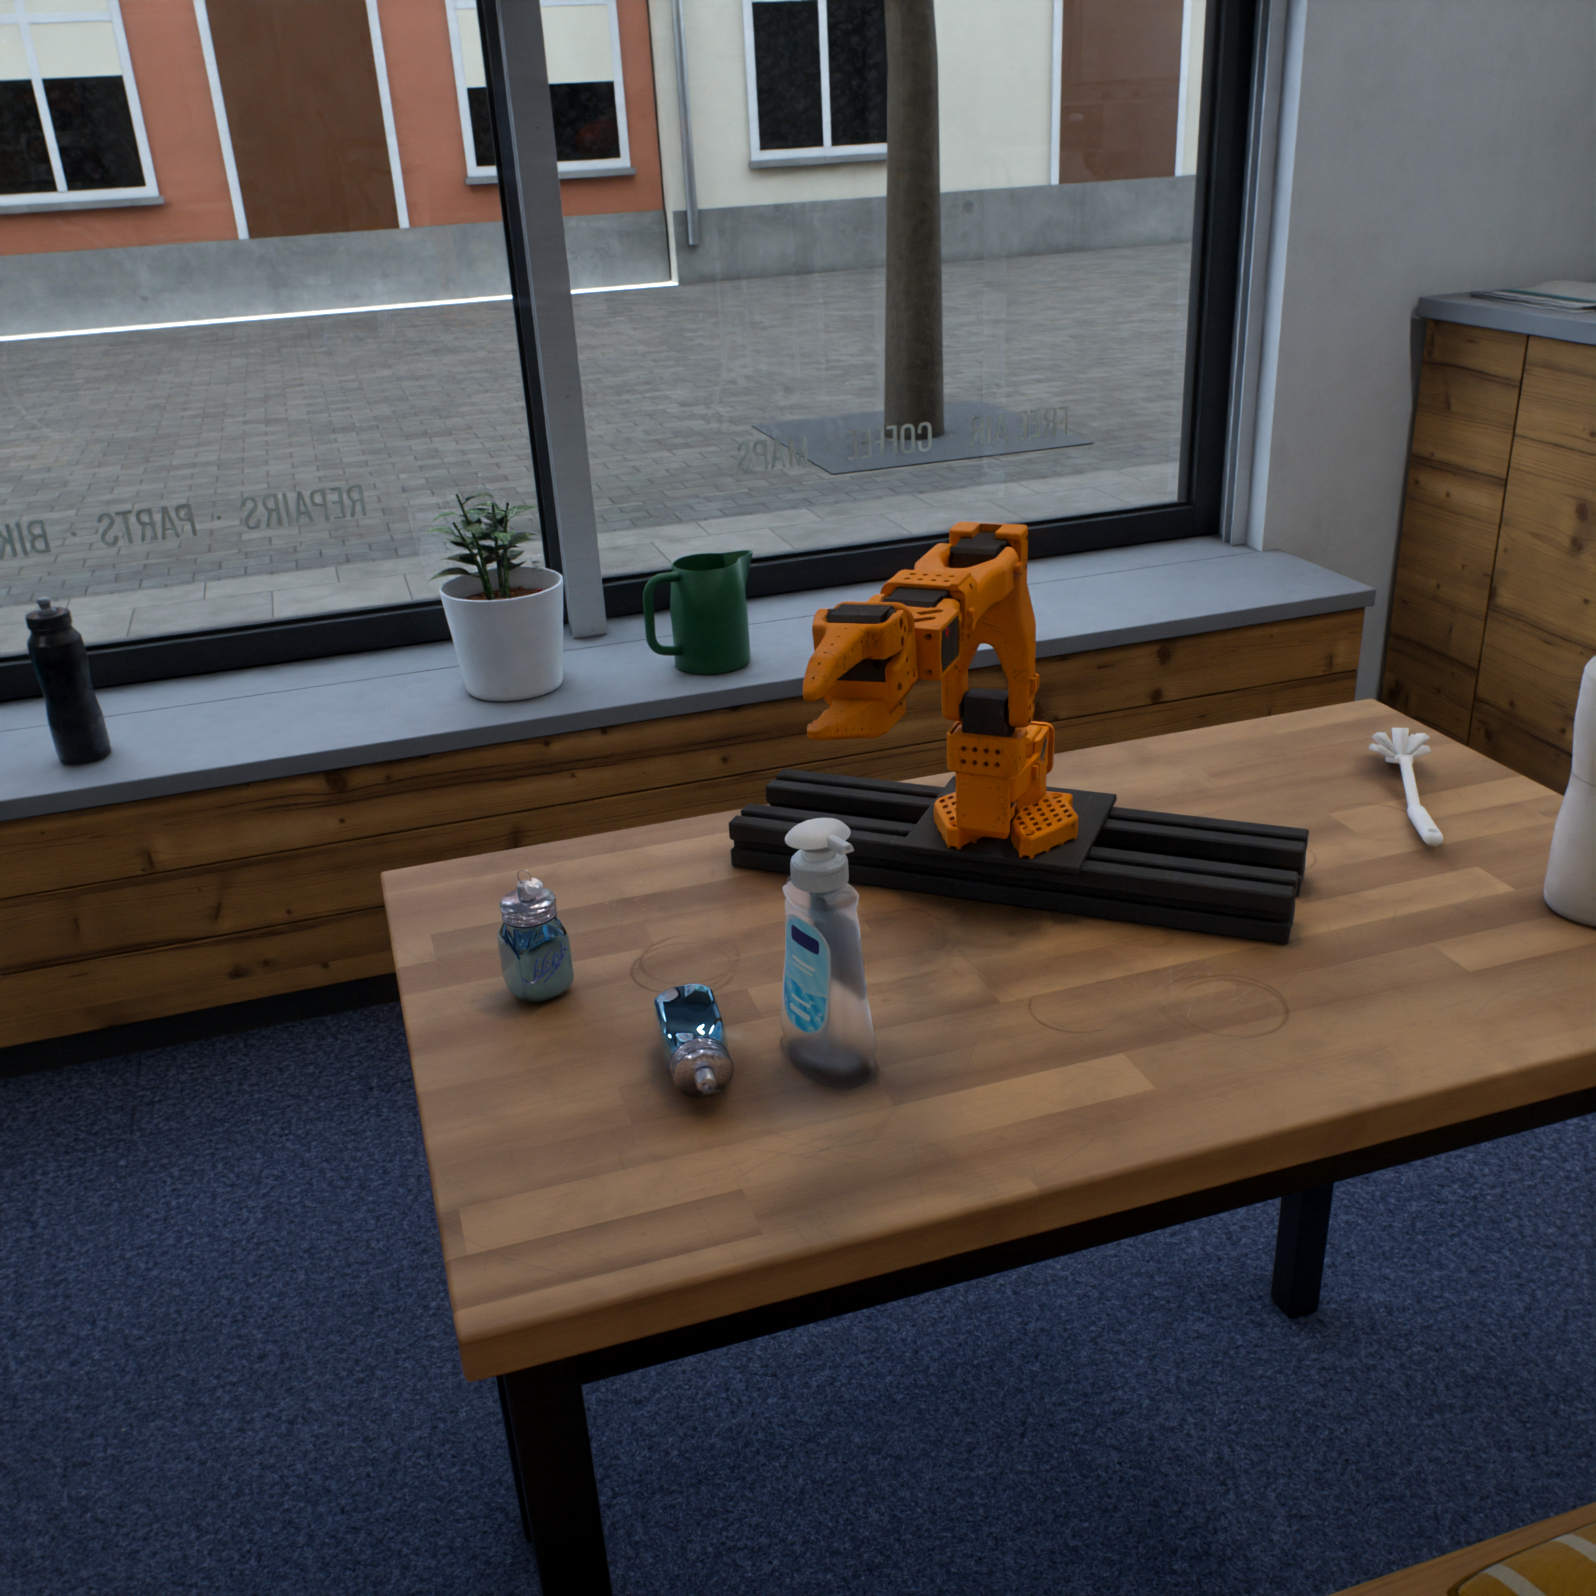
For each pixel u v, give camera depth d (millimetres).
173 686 2545
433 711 2381
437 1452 1656
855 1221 849
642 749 2422
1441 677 2992
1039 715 2624
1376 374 2894
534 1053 1015
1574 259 2928
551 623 2381
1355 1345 1734
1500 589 2799
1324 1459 1594
